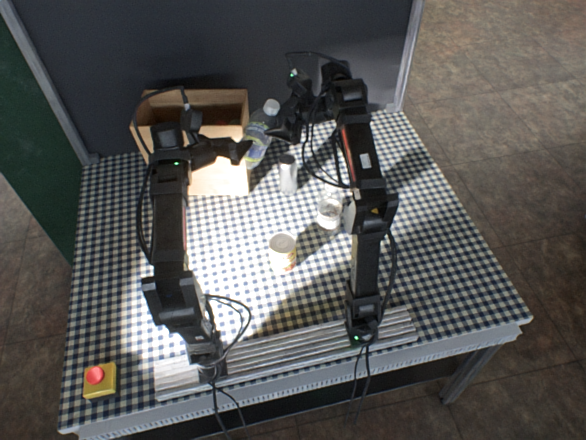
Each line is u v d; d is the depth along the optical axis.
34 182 1.713
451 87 3.125
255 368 1.087
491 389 1.813
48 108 1.489
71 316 1.219
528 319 1.179
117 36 1.309
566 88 3.078
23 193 1.743
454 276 1.264
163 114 1.421
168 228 0.776
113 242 1.376
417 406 1.779
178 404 1.066
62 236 1.972
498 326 1.168
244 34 1.391
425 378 1.617
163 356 1.139
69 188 1.771
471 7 3.849
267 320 1.194
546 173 2.571
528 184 2.521
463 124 2.868
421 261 1.299
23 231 2.411
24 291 2.172
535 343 1.930
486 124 2.861
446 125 2.867
